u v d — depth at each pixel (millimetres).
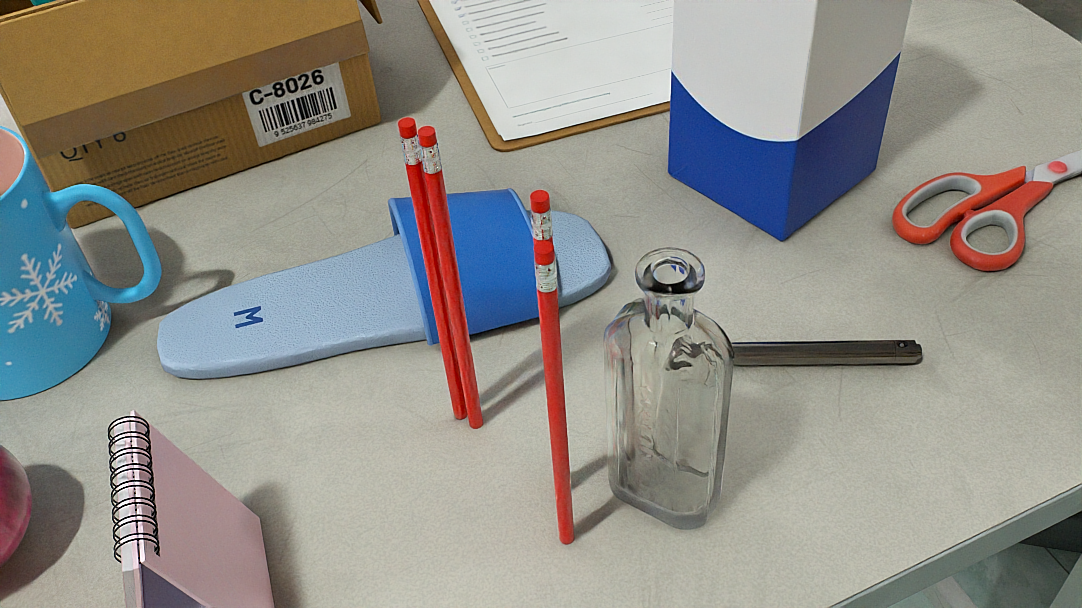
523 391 563
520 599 478
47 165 643
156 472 432
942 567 490
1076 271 600
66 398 579
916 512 497
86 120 620
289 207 683
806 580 476
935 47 766
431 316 567
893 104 721
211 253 656
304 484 529
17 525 484
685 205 661
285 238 662
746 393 553
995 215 624
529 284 579
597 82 754
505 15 826
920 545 484
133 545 397
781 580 476
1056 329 571
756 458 524
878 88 611
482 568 490
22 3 732
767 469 519
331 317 592
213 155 694
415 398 564
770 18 542
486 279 572
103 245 668
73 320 577
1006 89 725
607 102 736
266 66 653
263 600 473
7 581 501
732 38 571
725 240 636
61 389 584
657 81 750
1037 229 626
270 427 556
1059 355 558
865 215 644
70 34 593
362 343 585
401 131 418
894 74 616
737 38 568
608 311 601
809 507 502
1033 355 559
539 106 737
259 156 711
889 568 477
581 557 491
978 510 495
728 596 472
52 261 553
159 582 493
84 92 612
